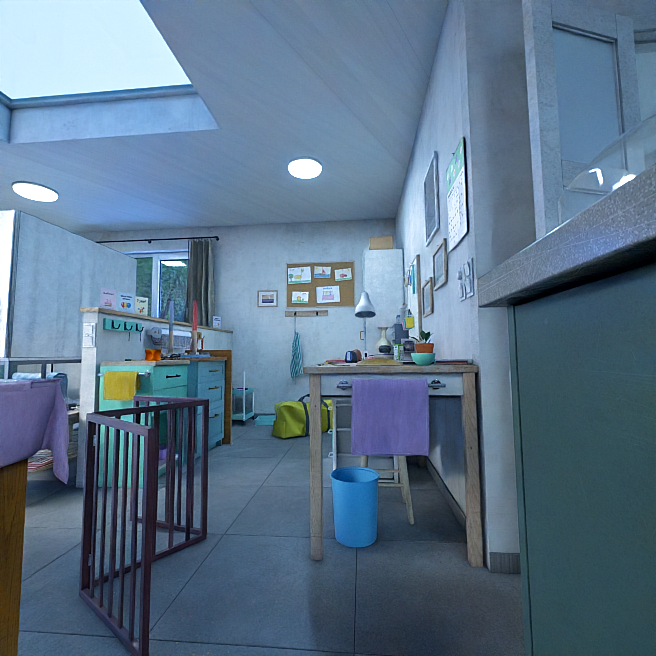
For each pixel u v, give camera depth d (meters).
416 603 1.164
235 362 4.661
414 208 2.984
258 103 2.485
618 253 0.223
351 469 1.718
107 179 3.526
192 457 1.669
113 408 2.274
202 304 4.584
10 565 0.864
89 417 1.253
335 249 4.653
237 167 3.328
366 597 1.195
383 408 1.377
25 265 2.503
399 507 1.892
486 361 1.390
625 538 0.259
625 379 0.256
